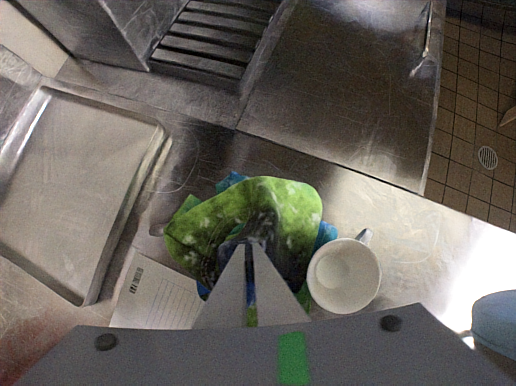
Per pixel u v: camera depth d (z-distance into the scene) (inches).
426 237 11.37
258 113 14.22
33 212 12.65
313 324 2.63
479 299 5.71
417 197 11.84
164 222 12.21
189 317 11.12
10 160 13.16
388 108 13.94
